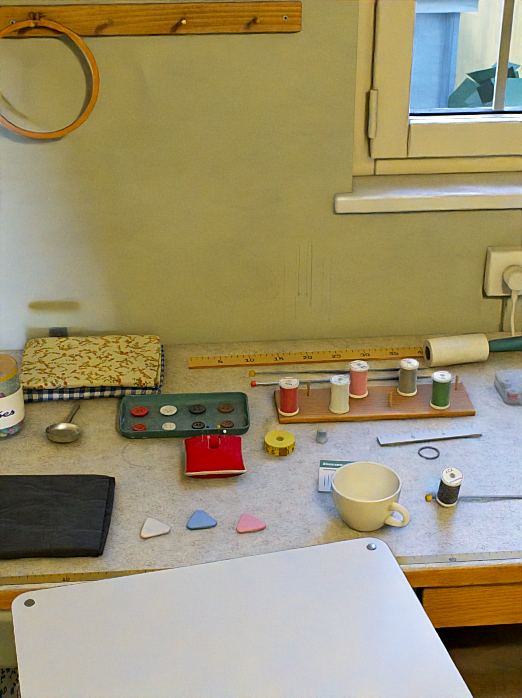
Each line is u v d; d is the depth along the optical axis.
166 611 1.286
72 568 1.529
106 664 1.215
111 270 1.994
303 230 1.989
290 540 1.581
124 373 1.902
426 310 2.080
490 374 1.975
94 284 2.004
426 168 2.034
